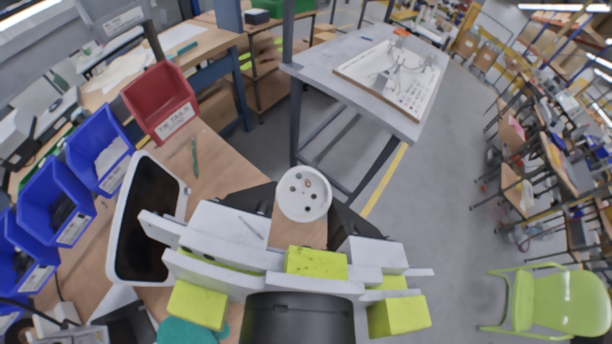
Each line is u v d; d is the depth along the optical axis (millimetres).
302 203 164
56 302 175
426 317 73
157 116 389
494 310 941
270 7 923
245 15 879
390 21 1239
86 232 296
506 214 1418
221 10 763
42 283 135
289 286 67
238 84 1139
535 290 708
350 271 92
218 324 68
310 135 1356
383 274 107
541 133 779
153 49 295
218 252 77
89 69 1010
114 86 611
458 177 1576
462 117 2077
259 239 92
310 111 1747
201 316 68
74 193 206
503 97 2815
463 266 1158
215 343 159
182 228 88
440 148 1724
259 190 138
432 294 1055
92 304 215
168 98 406
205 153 463
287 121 1662
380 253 108
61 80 890
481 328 829
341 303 72
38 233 134
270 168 1428
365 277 91
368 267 97
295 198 164
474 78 2949
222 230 88
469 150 1785
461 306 993
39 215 153
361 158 1550
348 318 69
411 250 1217
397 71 742
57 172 173
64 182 187
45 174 168
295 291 70
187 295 73
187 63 701
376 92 637
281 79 1703
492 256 1197
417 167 1571
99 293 235
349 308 74
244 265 79
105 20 119
